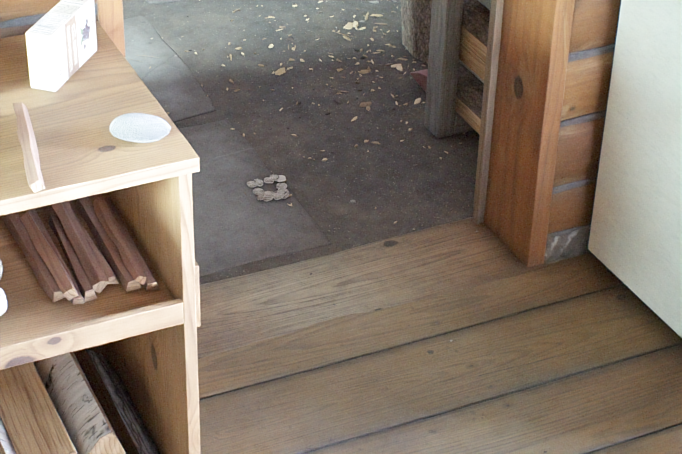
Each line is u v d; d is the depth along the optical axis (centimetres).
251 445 277.6
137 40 414.4
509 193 322.9
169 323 229.4
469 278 319.5
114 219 246.5
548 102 301.5
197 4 433.2
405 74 396.0
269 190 349.7
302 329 306.2
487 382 291.8
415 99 384.9
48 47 227.2
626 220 306.1
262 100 385.5
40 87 231.7
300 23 421.5
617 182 306.2
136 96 229.8
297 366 296.5
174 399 245.7
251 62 403.2
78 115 225.1
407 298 314.2
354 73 397.1
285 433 280.3
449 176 354.2
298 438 279.1
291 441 278.4
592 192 319.8
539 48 299.0
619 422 281.5
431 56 361.5
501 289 316.5
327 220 339.5
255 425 282.2
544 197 314.2
